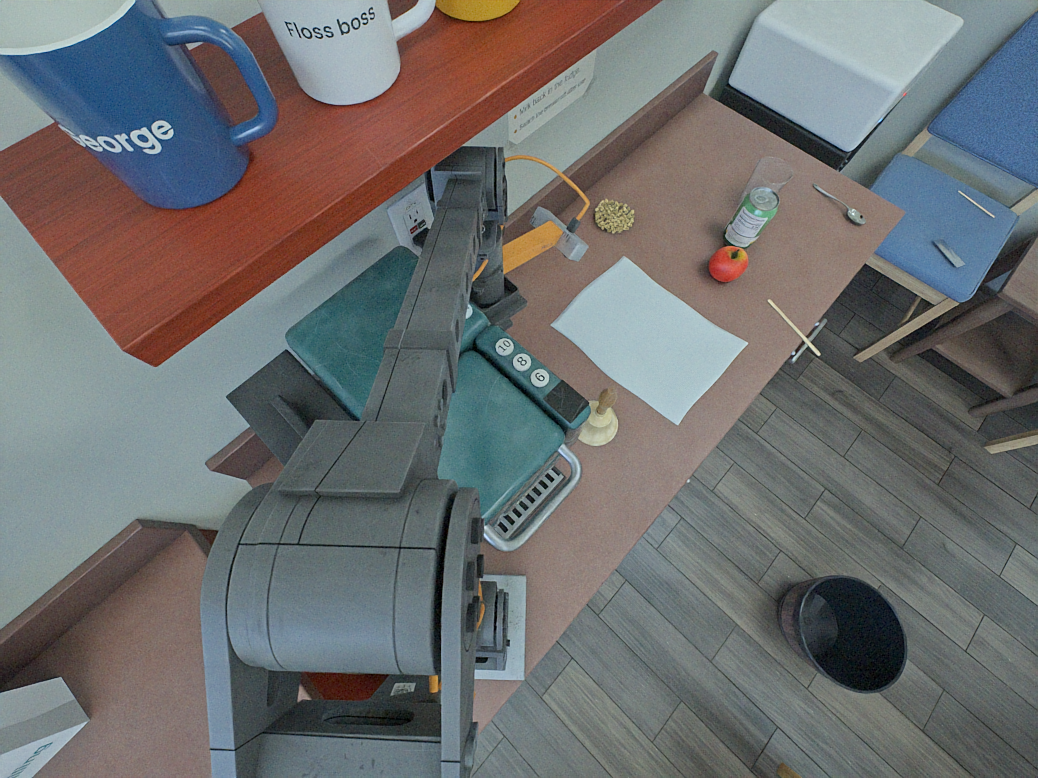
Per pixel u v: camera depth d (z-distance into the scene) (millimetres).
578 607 661
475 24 339
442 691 138
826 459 1653
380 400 205
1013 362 1612
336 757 154
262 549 137
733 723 1356
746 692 1385
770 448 1667
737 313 844
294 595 133
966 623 1456
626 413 772
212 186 265
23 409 412
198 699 618
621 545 693
